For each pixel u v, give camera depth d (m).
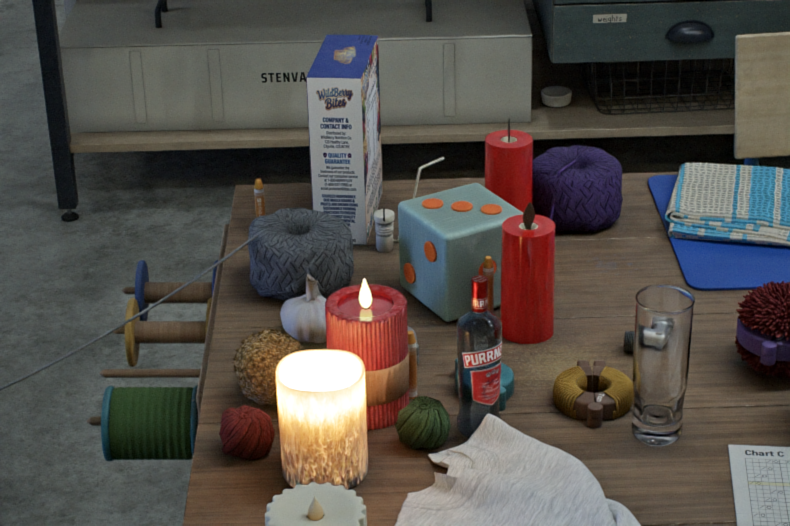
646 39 3.471
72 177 3.619
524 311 1.633
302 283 1.712
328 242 1.711
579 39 3.468
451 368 1.611
